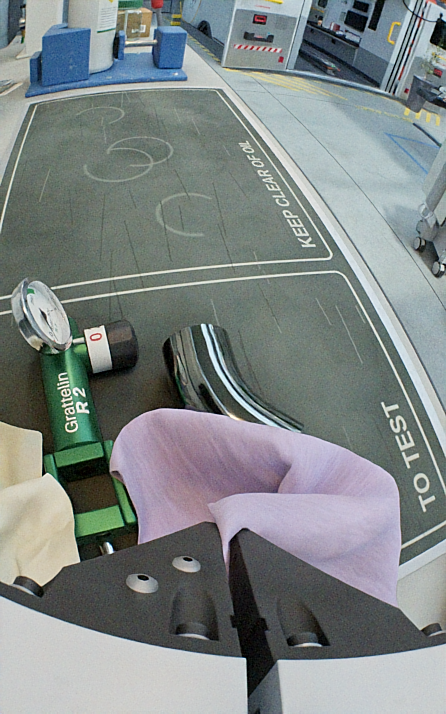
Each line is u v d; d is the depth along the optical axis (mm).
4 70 540
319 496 144
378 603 67
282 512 121
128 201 312
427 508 209
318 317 274
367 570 170
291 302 277
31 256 265
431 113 3888
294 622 62
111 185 322
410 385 256
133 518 161
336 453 176
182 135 391
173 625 55
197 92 480
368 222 1917
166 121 408
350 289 295
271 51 3117
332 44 4365
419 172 2492
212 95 479
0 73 528
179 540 89
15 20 829
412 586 181
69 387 190
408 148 2746
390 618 60
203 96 472
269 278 286
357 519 143
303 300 280
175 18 4112
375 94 3652
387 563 169
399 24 3008
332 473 181
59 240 277
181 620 58
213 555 84
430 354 1496
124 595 57
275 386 239
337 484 183
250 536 102
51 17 538
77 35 385
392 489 165
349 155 2353
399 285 1686
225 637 50
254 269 289
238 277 282
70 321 215
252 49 3039
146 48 633
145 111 421
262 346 253
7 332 228
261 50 3077
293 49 3289
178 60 506
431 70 3090
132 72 493
